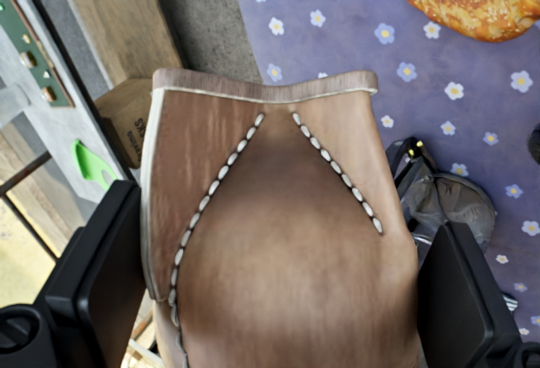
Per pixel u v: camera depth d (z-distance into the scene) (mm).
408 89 362
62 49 983
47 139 1398
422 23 313
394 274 102
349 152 109
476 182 399
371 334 97
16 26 925
